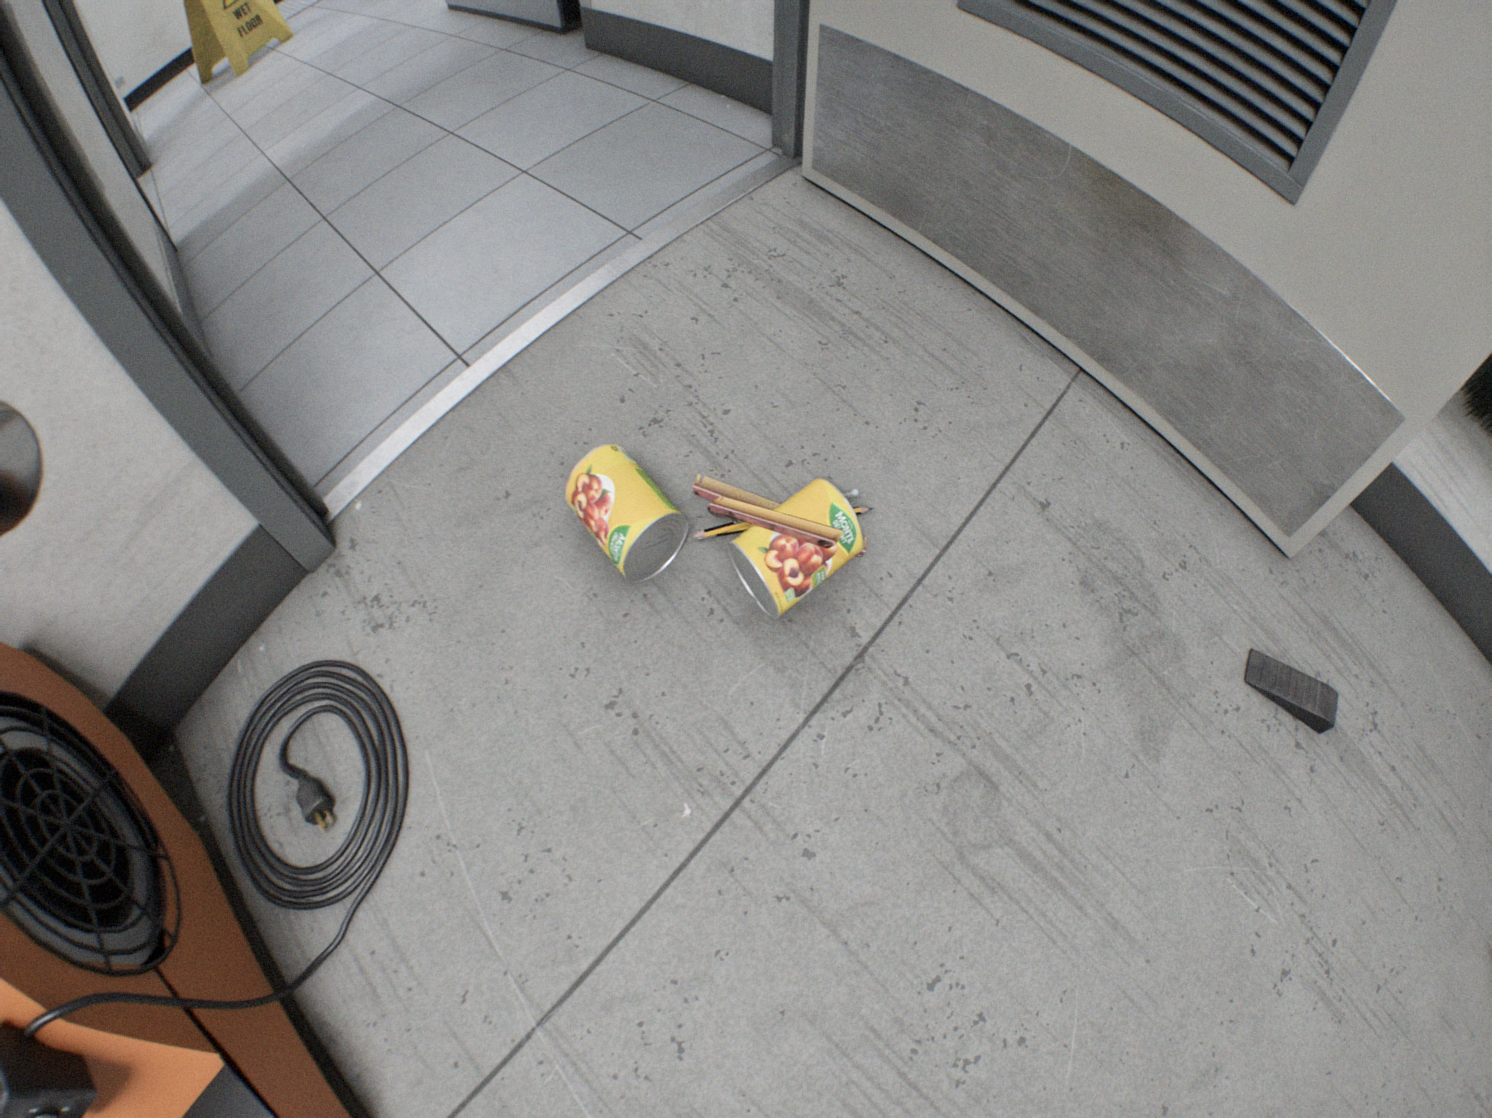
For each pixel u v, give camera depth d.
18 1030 0.151
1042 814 0.540
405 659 0.583
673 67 1.082
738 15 0.904
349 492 0.661
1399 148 0.319
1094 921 0.499
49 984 0.183
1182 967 0.476
